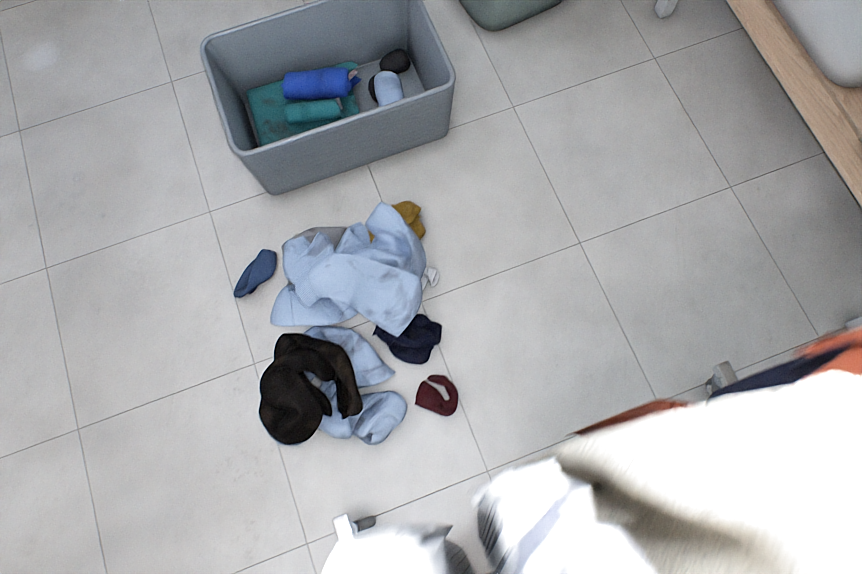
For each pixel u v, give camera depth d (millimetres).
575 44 1796
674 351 1516
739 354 1511
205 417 1488
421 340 1448
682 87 1745
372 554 159
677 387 1489
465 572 672
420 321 1508
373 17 1634
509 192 1655
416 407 1486
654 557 382
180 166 1698
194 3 1867
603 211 1633
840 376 349
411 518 1410
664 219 1623
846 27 1312
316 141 1462
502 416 1476
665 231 1613
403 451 1455
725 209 1628
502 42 1803
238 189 1673
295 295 1387
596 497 384
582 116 1722
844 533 136
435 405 1476
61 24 1853
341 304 1387
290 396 1331
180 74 1790
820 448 132
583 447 269
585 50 1789
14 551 1404
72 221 1653
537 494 155
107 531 1414
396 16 1659
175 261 1613
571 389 1492
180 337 1550
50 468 1459
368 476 1440
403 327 1412
